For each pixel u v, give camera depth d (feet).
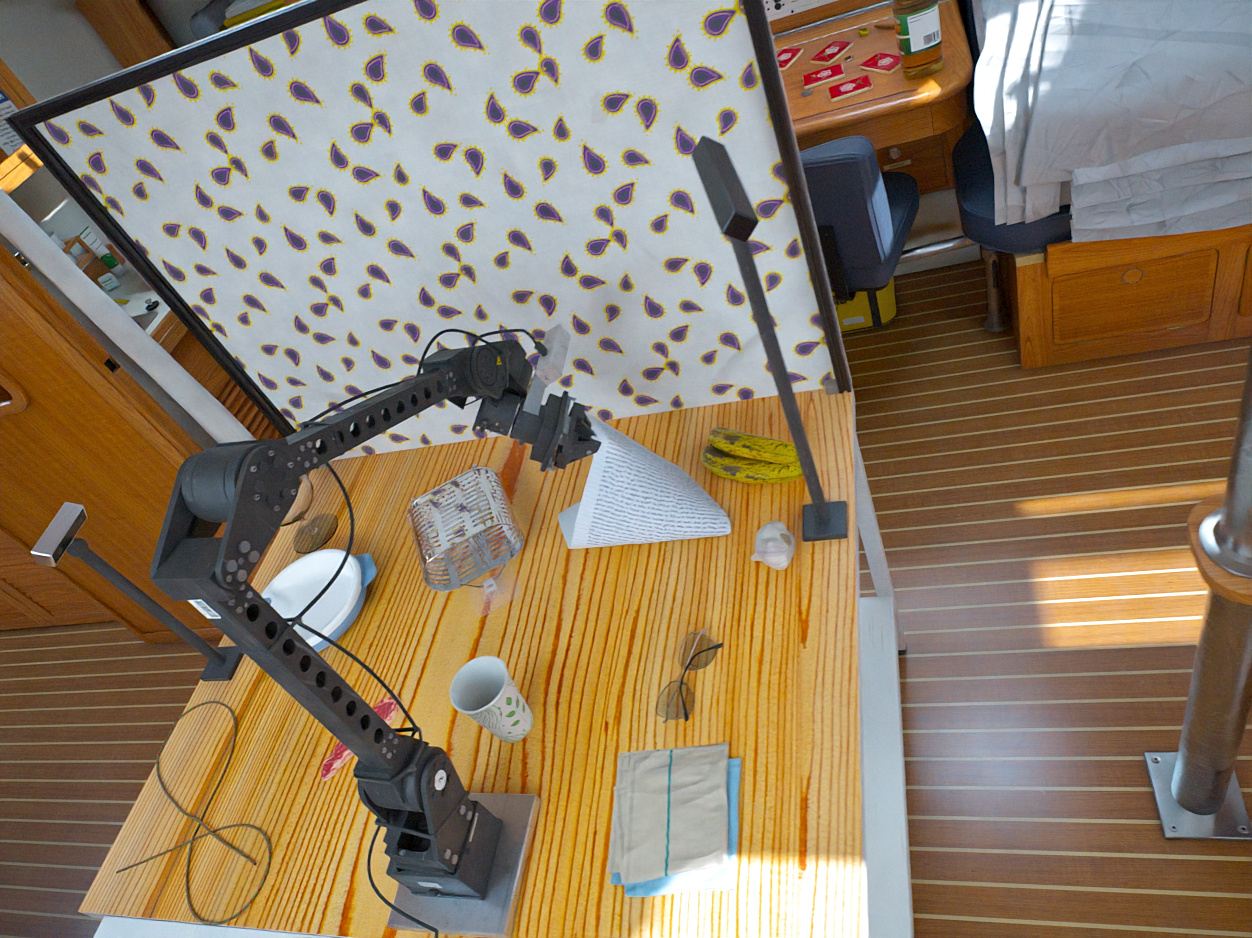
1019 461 6.886
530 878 3.318
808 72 7.045
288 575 4.856
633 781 3.416
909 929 4.316
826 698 3.397
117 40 9.246
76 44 8.976
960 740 5.585
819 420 4.431
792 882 2.985
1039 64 5.623
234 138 4.029
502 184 3.982
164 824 4.122
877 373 8.104
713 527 4.079
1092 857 4.899
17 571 9.110
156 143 4.118
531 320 4.557
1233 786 4.862
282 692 4.442
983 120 5.793
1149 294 6.796
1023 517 6.531
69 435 6.610
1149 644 5.583
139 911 3.836
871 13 7.392
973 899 4.961
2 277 5.447
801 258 4.018
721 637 3.754
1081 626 5.816
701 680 3.644
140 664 8.947
